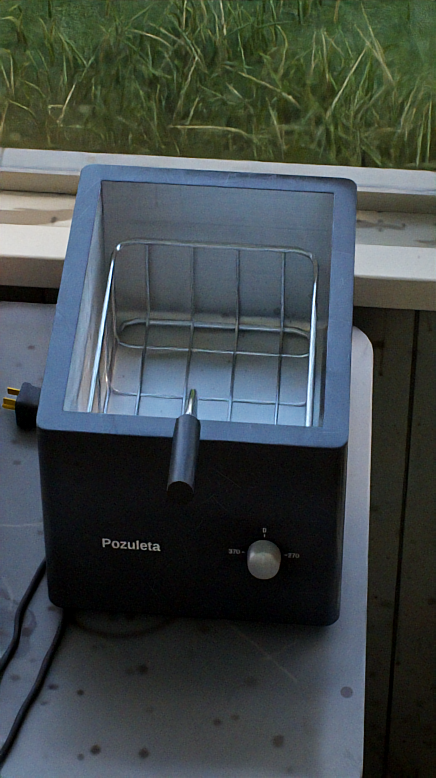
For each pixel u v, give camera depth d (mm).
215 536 1755
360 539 1898
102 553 1778
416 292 2080
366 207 2141
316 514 1730
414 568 2328
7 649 1804
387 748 2515
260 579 1780
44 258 2097
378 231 2121
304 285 1974
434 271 2078
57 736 1748
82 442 1706
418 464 2237
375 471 2248
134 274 1984
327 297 1980
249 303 1993
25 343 2079
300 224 1933
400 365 2158
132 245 1964
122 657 1806
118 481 1728
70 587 1806
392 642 2407
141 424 1704
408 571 2332
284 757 1732
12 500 1933
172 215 1940
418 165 2111
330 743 1742
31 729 1753
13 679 1789
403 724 2481
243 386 1943
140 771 1723
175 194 1925
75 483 1733
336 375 1743
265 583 1783
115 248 1931
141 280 1988
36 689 1775
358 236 2116
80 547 1777
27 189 2165
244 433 1697
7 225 2130
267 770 1723
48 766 1727
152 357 1970
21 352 2070
